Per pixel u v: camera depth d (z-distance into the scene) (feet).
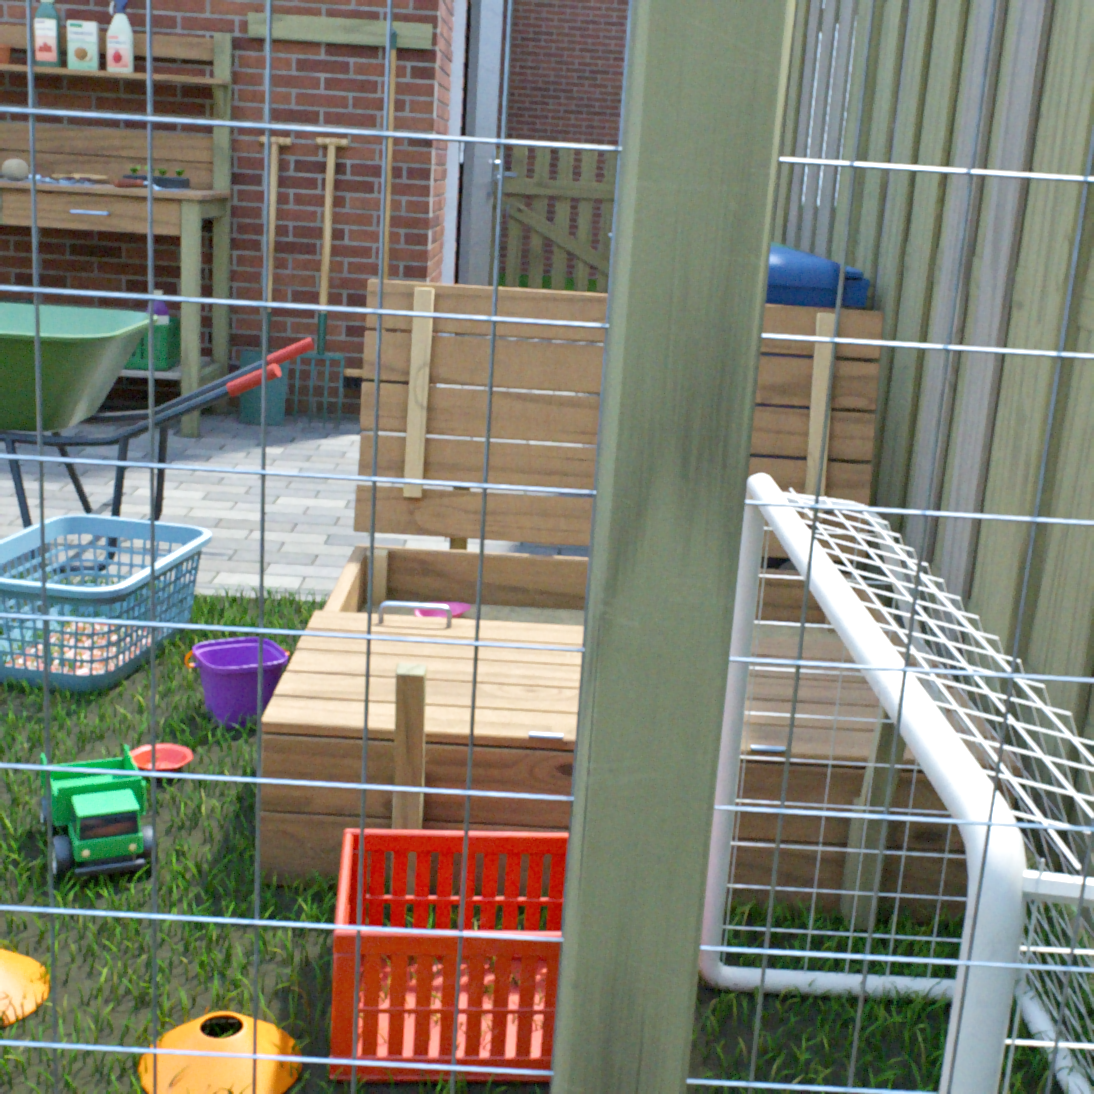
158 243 19.035
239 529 13.690
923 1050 5.943
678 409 1.964
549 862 7.057
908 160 10.958
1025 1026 6.326
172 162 18.648
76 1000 6.071
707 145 1.877
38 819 7.638
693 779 2.100
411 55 18.433
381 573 10.186
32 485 14.844
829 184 13.920
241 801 8.009
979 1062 2.756
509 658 7.978
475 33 24.168
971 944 2.384
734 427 1.970
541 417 10.292
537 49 45.409
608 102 45.802
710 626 2.041
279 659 9.136
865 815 2.321
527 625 8.568
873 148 12.149
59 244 19.038
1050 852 7.280
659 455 1.980
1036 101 8.276
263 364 2.149
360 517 10.299
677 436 1.973
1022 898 2.698
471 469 10.298
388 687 7.428
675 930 2.161
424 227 18.972
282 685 7.361
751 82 1.858
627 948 2.168
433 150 18.903
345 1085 5.563
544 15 45.156
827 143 14.142
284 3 18.296
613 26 45.232
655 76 1.856
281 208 18.920
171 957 6.362
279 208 18.920
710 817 2.123
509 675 7.714
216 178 18.617
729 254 1.912
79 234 19.008
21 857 7.060
